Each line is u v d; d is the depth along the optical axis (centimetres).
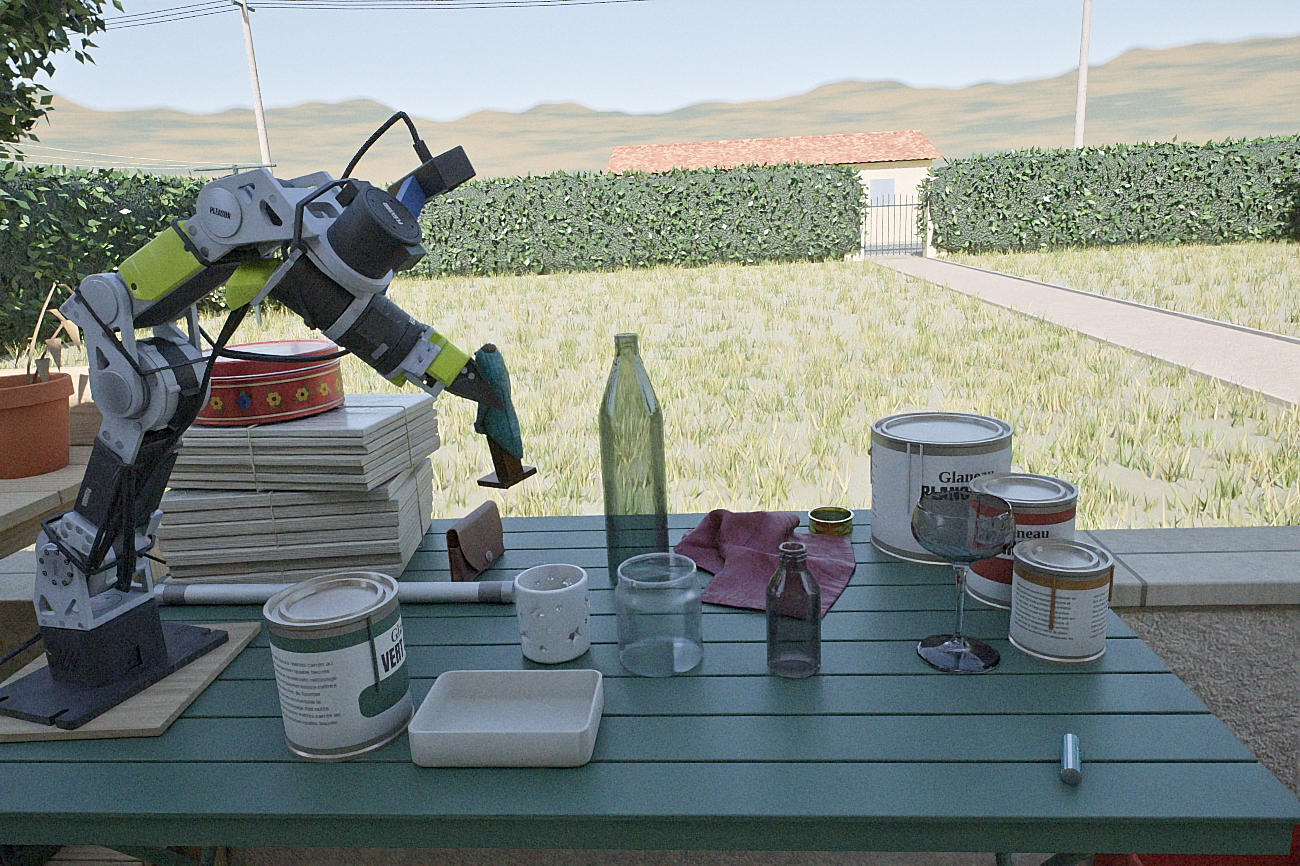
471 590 102.0
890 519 109.3
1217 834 63.1
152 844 69.8
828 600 98.6
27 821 70.1
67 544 81.2
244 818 68.6
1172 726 72.8
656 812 65.4
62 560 80.7
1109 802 64.1
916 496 105.8
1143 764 68.2
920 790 66.4
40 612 83.5
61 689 83.7
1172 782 65.9
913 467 105.2
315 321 69.8
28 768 74.8
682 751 72.7
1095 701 76.9
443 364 68.3
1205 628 132.7
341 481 105.8
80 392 132.6
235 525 109.0
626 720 77.5
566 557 115.6
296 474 107.1
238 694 85.2
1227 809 62.8
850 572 105.5
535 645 87.4
